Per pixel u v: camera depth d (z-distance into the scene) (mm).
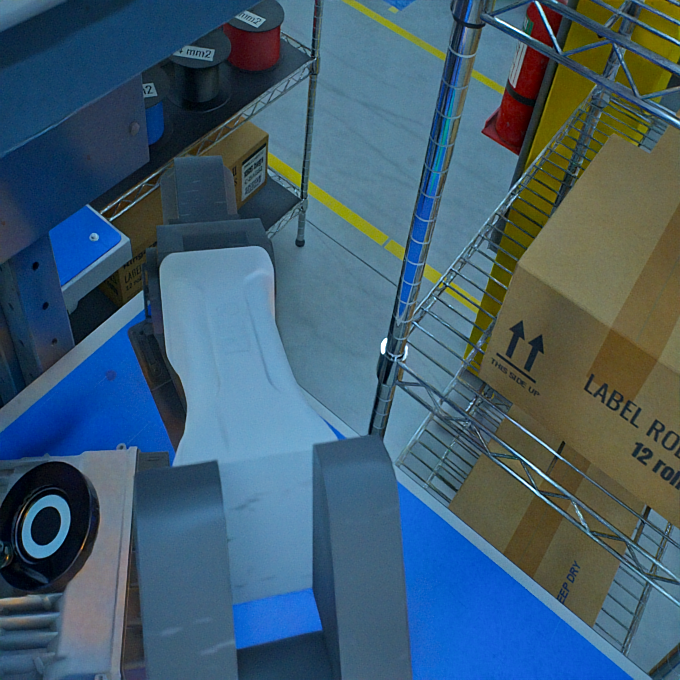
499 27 550
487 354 804
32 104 215
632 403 708
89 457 699
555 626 710
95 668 589
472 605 711
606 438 752
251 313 341
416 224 705
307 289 2207
